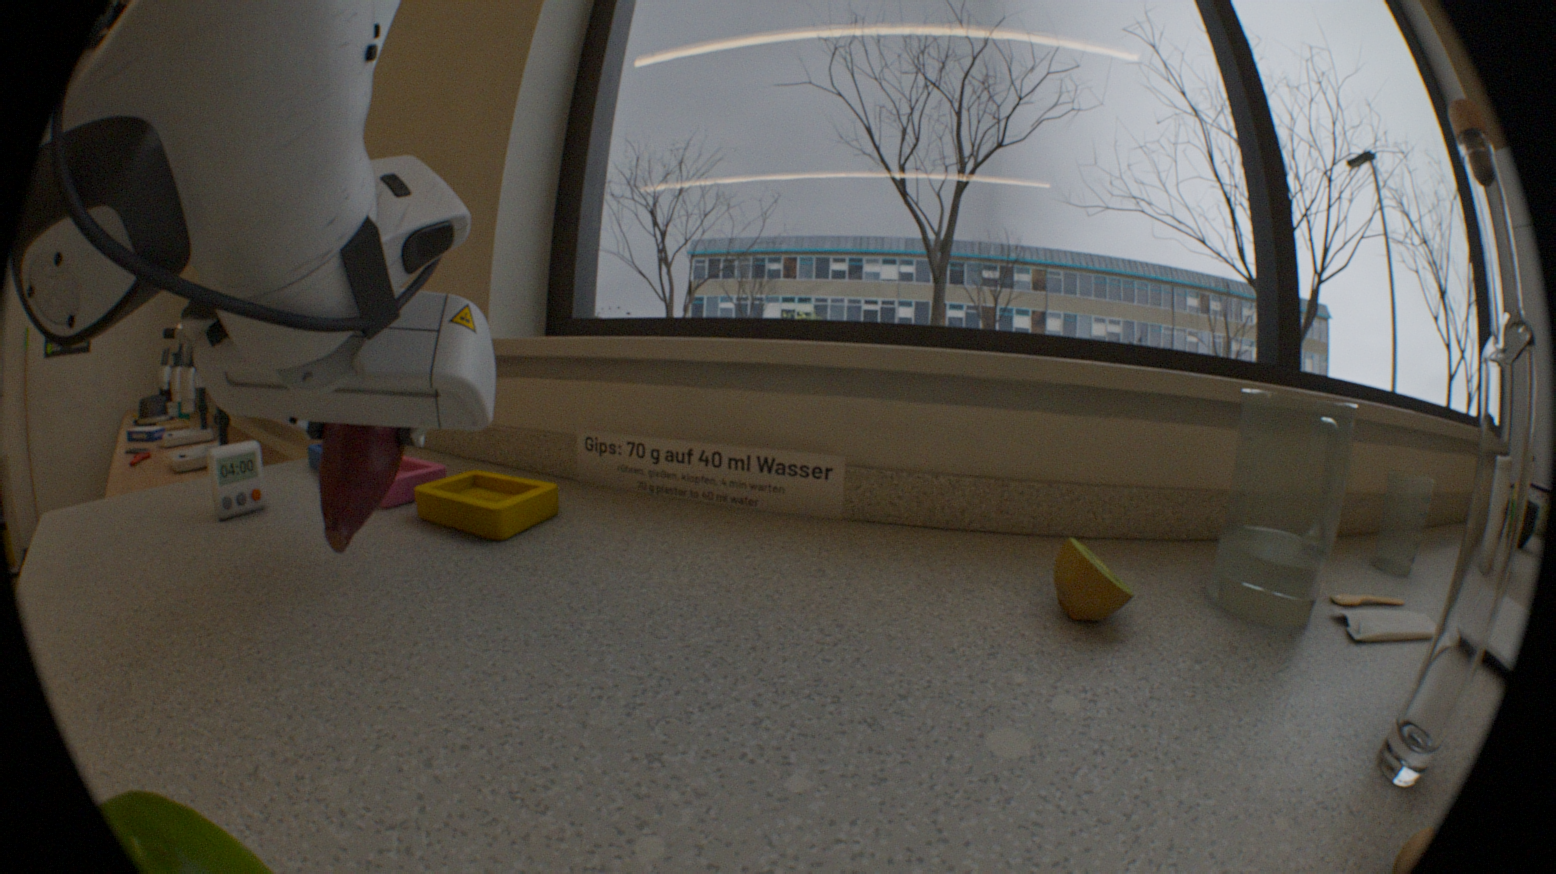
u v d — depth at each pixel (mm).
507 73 551
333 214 112
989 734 163
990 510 418
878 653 233
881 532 423
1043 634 239
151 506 186
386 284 153
